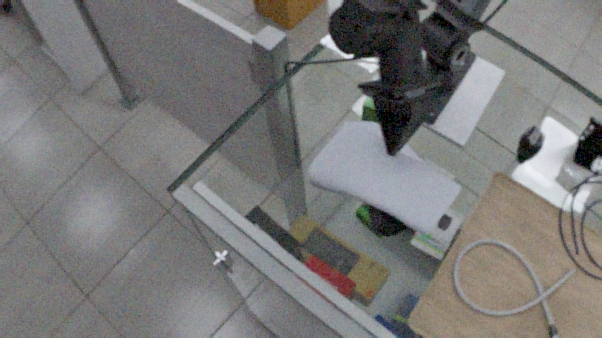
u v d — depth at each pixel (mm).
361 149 744
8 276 1791
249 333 1653
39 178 1991
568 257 711
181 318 1689
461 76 859
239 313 1688
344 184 715
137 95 2121
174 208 1885
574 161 784
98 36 1742
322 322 723
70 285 1764
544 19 2225
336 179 727
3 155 2065
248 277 952
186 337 1657
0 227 1895
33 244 1850
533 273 699
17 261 1820
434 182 700
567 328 660
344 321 710
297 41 2221
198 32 1120
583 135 720
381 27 571
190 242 1817
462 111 836
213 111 1462
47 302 1735
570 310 672
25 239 1863
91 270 1788
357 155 741
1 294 1757
